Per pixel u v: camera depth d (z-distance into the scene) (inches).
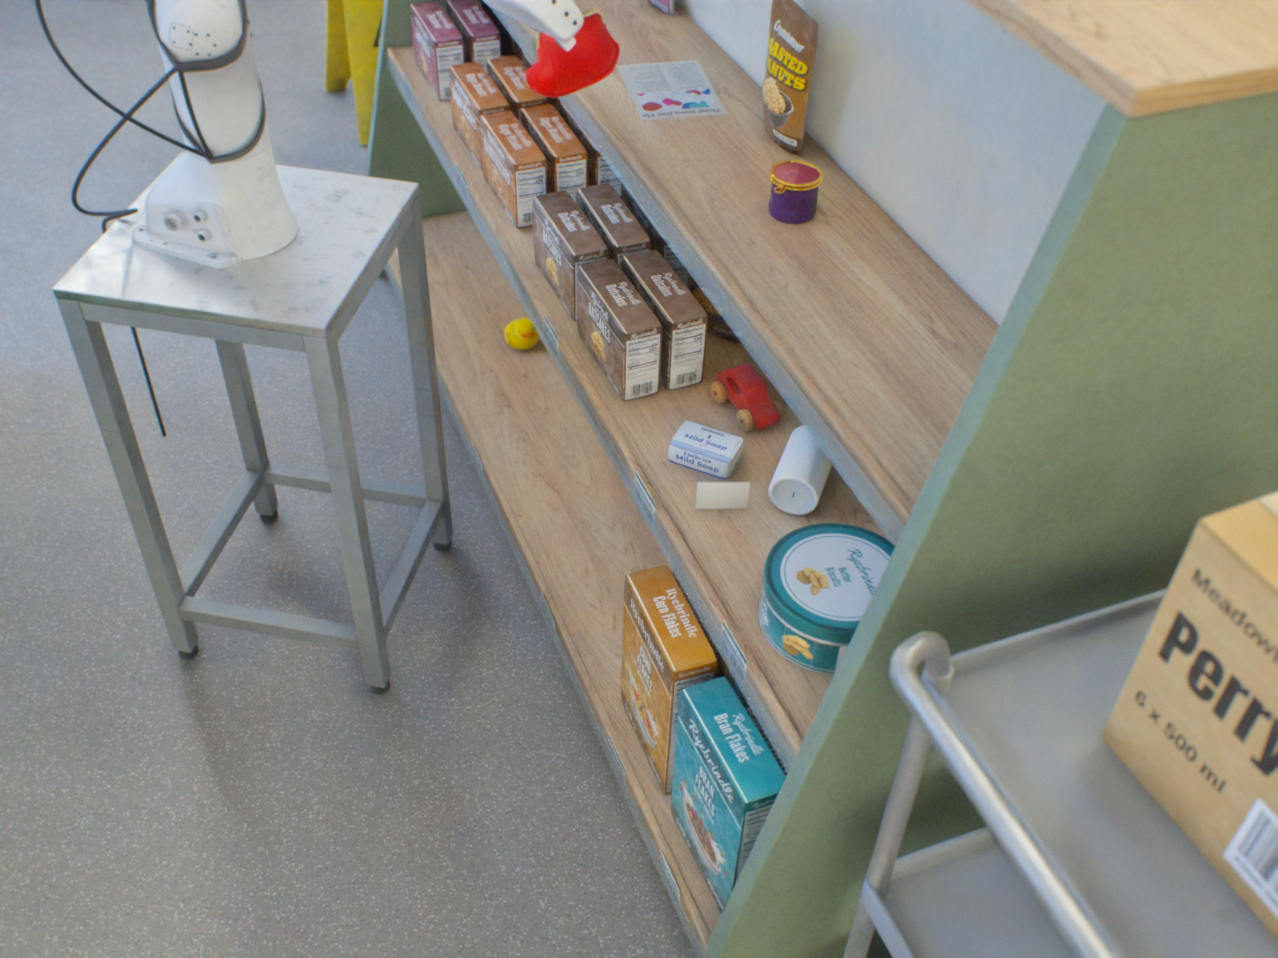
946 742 40.58
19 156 137.97
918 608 51.18
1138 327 44.67
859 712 54.78
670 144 70.97
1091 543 52.78
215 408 108.62
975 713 45.71
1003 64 54.76
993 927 54.73
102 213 69.70
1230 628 37.89
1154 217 41.29
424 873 77.73
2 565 95.02
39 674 87.83
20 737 84.07
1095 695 46.43
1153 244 42.13
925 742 47.91
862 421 54.16
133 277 69.36
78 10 164.94
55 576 94.37
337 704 86.66
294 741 84.41
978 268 60.00
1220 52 39.38
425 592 94.18
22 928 74.50
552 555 89.58
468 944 74.51
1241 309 46.17
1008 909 55.35
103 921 74.95
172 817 80.06
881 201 66.67
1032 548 51.39
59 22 162.23
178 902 75.94
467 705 86.89
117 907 75.61
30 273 122.24
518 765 83.51
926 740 47.83
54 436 105.52
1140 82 37.75
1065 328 43.26
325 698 87.00
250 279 69.51
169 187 69.72
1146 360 46.07
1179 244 42.60
